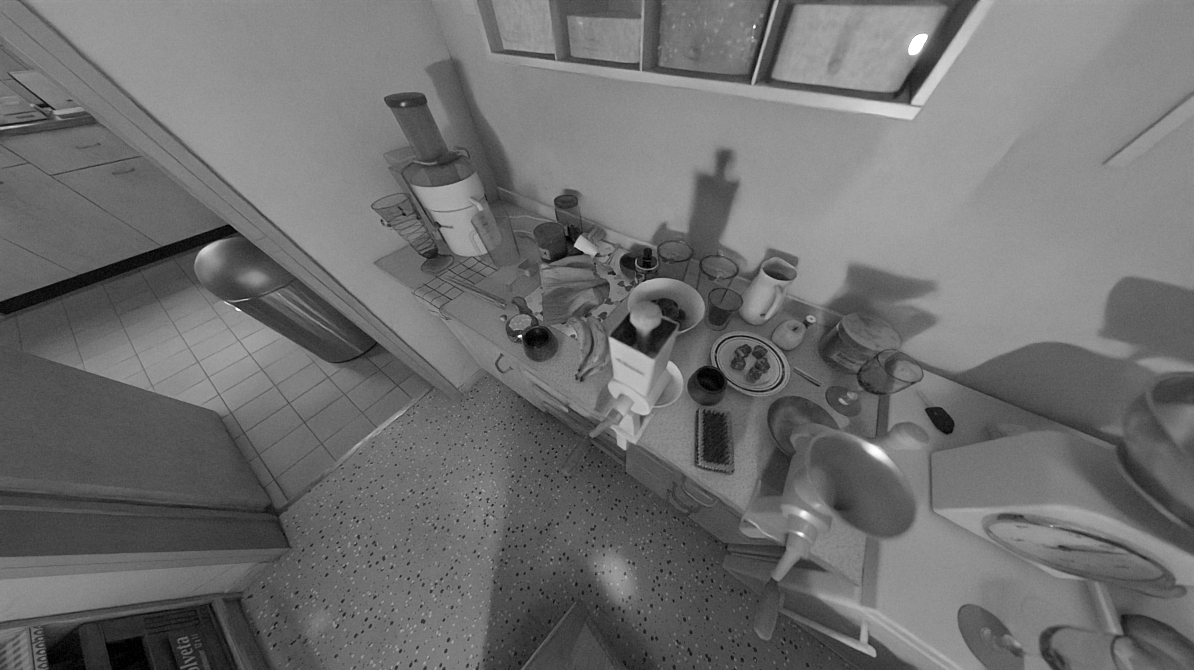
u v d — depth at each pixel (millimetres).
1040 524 366
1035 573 436
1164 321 440
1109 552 344
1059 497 352
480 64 822
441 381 1384
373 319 1003
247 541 1021
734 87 401
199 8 525
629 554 1117
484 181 1127
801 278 719
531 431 1426
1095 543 350
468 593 1044
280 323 1379
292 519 1187
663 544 1138
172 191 2190
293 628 985
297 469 1311
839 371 665
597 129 755
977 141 424
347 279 897
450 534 1156
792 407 573
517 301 764
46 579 670
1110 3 312
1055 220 433
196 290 2081
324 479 1284
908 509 297
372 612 1011
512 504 1224
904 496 307
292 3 602
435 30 808
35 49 433
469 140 1013
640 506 1221
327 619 1000
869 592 435
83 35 460
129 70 499
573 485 1272
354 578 1069
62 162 1829
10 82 1840
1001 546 446
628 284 856
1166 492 285
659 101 626
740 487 510
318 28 643
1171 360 463
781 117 530
